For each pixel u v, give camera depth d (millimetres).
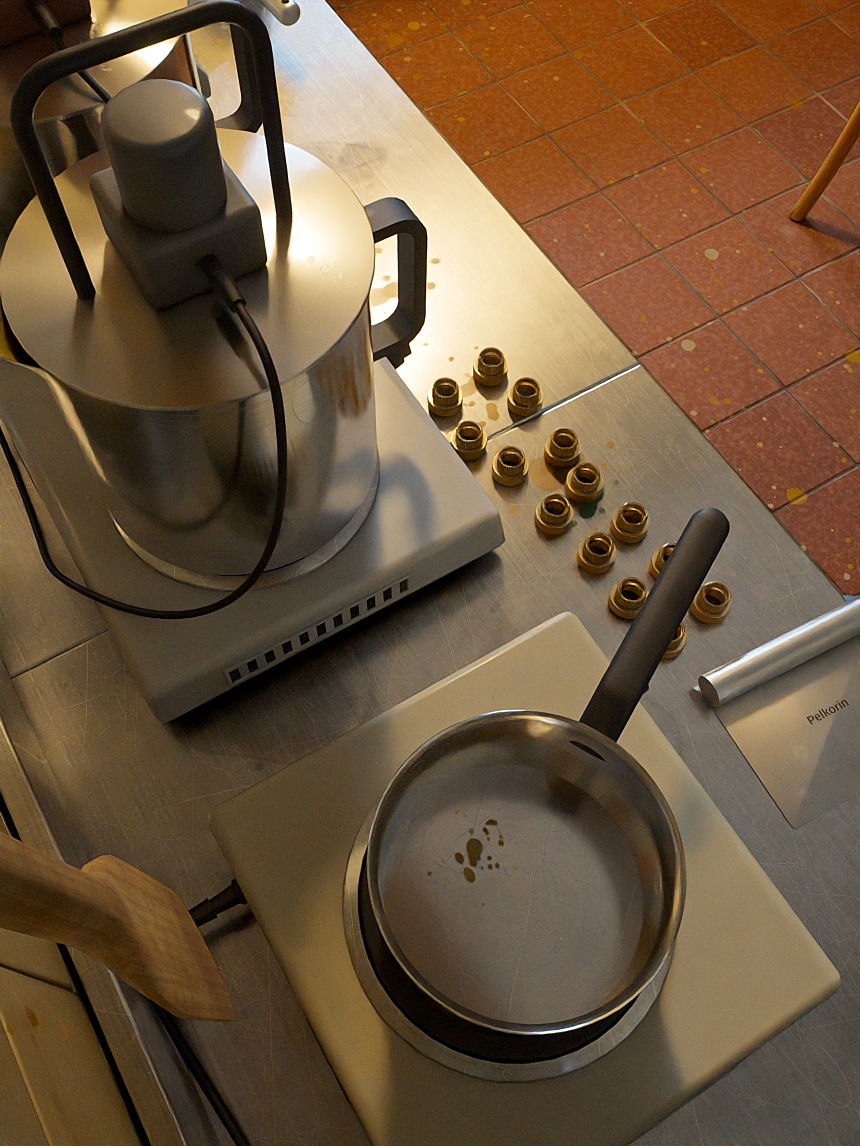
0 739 647
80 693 767
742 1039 600
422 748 570
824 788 740
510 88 2338
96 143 663
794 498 1853
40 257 577
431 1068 592
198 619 718
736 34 2433
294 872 641
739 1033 602
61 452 779
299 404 574
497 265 964
